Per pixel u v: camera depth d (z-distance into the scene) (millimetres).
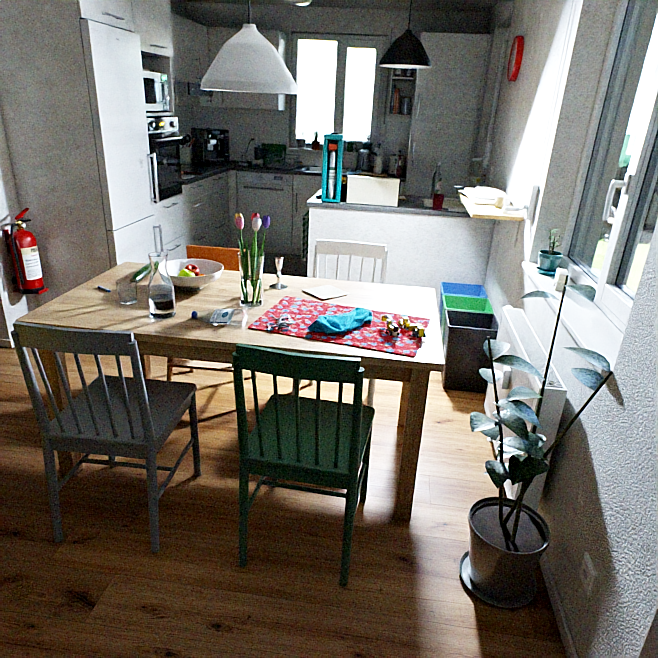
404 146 5740
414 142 5184
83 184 3278
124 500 2203
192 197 4667
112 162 3281
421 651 1657
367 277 3947
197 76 5132
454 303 3539
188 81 4937
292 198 5562
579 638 1616
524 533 1810
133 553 1953
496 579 1794
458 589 1875
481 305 3520
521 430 1567
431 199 4129
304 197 5532
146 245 3824
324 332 2012
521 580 1788
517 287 2826
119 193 3395
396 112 5406
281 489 2308
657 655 1262
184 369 3280
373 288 2563
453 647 1675
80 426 1832
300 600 1802
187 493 2258
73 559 1918
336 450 1693
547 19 2782
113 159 3289
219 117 5892
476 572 1854
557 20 2580
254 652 1628
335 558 1974
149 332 1962
